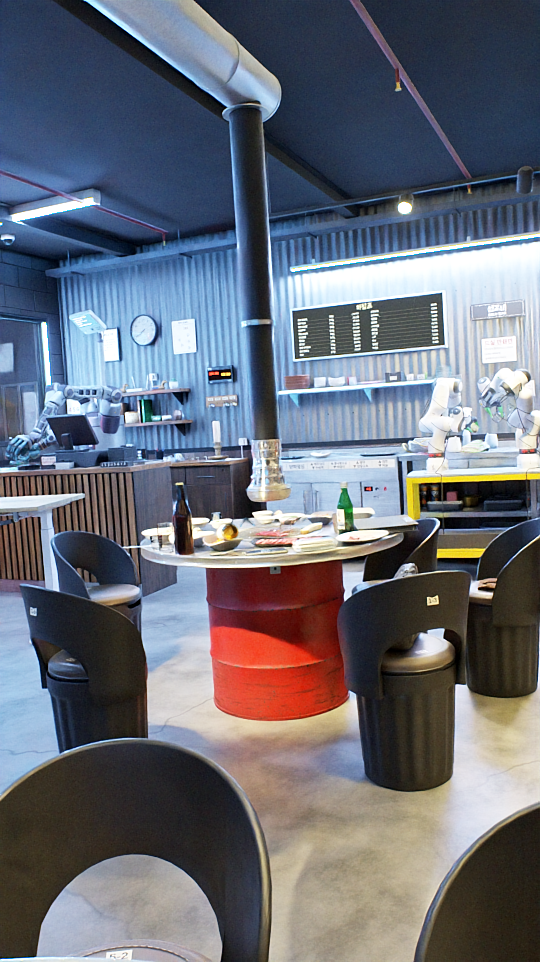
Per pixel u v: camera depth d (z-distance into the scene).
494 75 3.998
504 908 0.958
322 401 6.737
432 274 6.260
